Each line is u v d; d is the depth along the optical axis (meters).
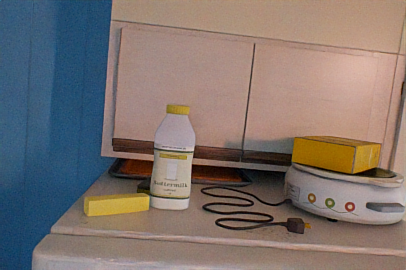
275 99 1.008
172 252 0.556
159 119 0.989
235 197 0.872
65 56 1.260
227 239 0.620
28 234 1.324
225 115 1.002
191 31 0.987
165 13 0.974
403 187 0.780
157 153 0.722
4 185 1.296
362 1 1.012
